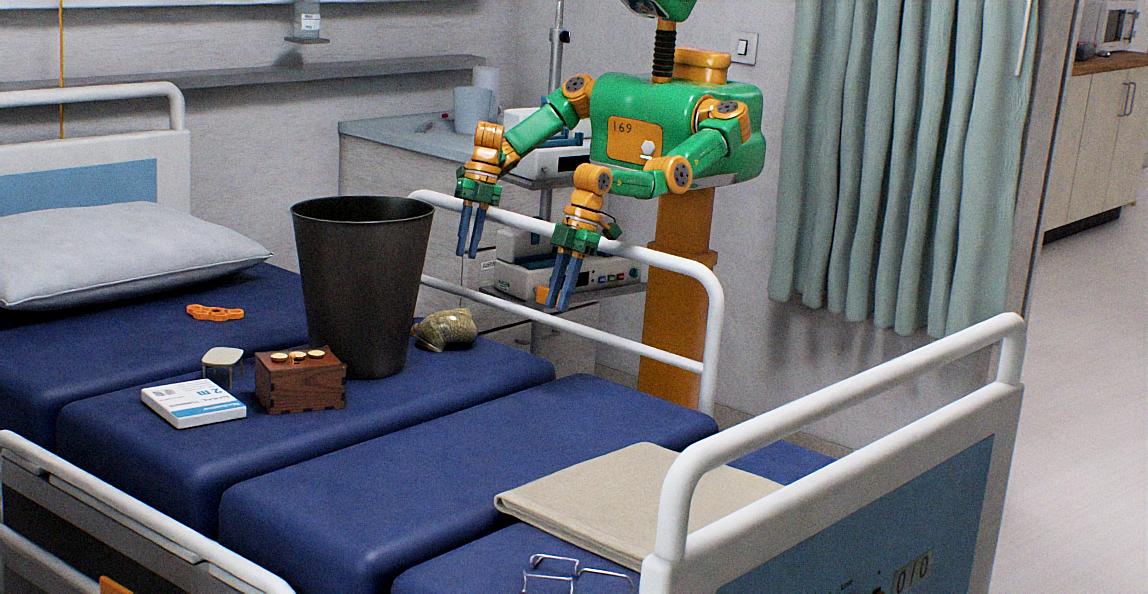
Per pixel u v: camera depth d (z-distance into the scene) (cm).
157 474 220.7
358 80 410.1
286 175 398.3
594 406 254.6
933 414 204.3
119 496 218.8
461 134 402.3
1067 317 588.7
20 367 252.2
